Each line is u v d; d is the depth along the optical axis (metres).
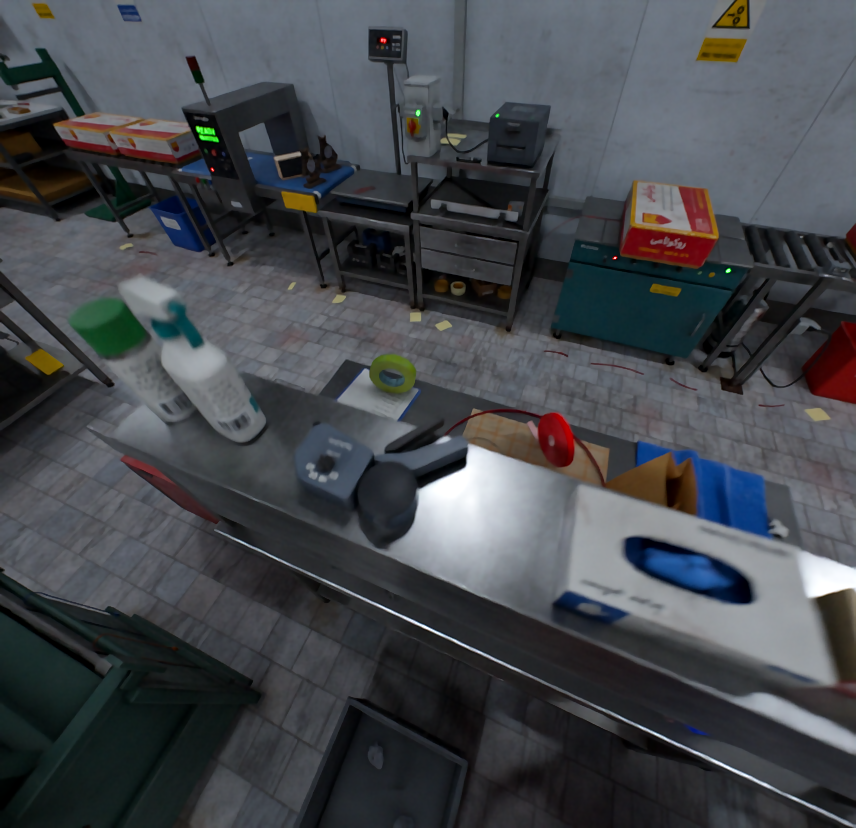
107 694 0.786
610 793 1.206
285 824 1.170
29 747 0.734
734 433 2.107
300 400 0.633
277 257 3.413
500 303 2.658
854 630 0.363
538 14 2.033
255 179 2.671
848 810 0.591
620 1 1.892
